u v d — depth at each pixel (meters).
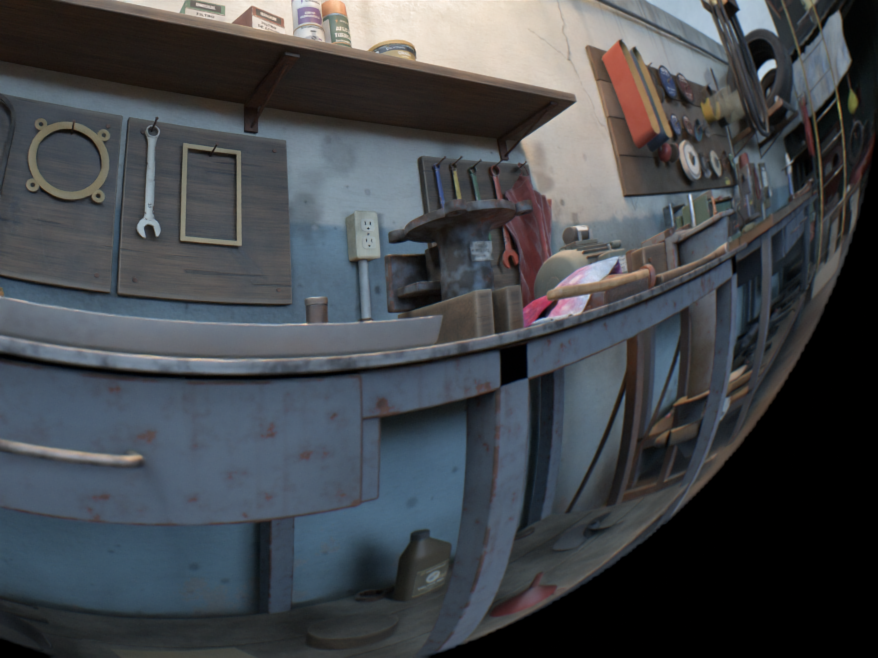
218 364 0.342
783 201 2.408
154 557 0.655
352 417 0.360
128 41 1.074
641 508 0.411
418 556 0.587
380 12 1.592
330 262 1.145
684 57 2.349
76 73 1.170
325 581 0.678
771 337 0.882
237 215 1.099
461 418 1.008
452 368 0.417
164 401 0.330
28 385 0.304
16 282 0.912
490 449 0.383
